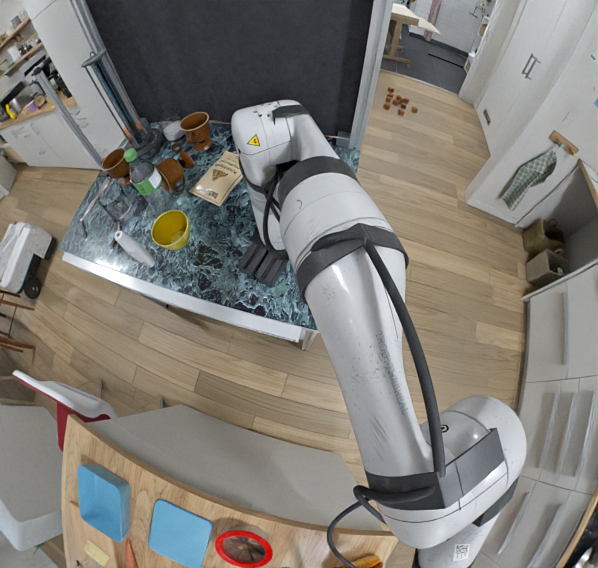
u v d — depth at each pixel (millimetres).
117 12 376
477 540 99
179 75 637
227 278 615
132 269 626
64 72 710
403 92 2285
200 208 687
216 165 709
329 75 571
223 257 634
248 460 762
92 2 308
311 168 222
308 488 639
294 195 218
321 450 1103
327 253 180
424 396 110
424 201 1736
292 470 769
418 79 2442
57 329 1408
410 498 92
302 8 401
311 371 1352
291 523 394
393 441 117
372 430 131
